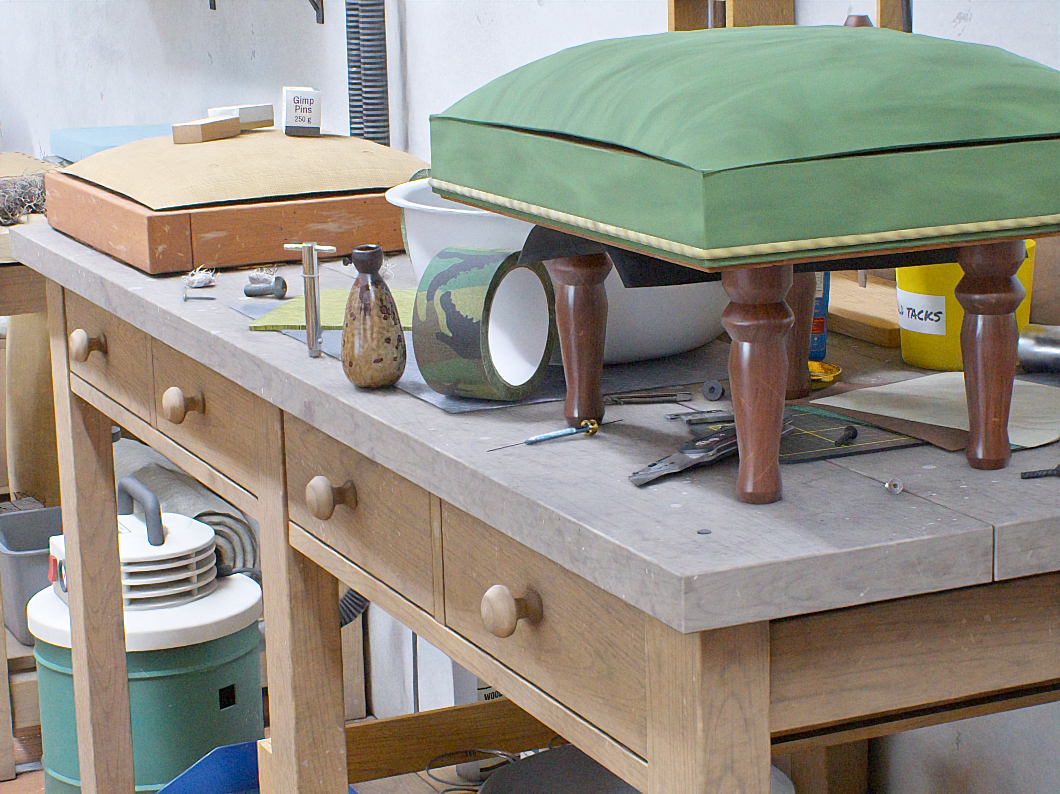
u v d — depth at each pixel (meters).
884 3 2.048
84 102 5.007
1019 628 1.555
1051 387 1.823
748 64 1.489
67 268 2.620
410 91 3.384
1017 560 1.479
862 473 1.601
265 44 3.925
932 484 1.565
